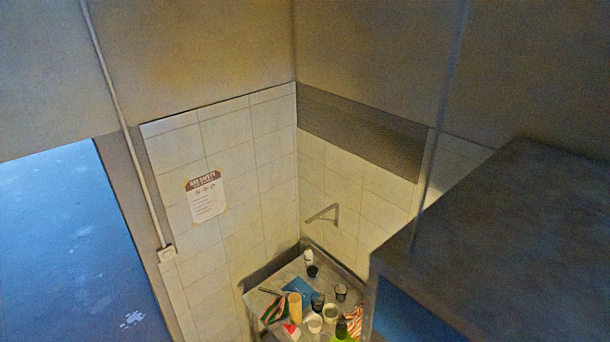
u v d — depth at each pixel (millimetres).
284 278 2256
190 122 1620
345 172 1916
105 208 4286
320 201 2222
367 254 2041
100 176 4936
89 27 1200
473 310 583
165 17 1374
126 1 1262
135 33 1323
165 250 1786
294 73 1958
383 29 1404
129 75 1367
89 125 1339
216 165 1822
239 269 2289
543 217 789
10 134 1181
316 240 2450
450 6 1170
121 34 1292
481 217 792
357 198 1919
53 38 1159
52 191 4624
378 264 690
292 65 1926
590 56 937
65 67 1213
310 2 1660
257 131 1925
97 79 1296
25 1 1077
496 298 603
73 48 1208
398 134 1537
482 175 945
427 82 1340
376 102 1574
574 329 551
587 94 973
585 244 713
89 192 4592
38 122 1222
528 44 1037
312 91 1889
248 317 2581
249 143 1920
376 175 1735
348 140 1811
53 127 1259
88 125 1336
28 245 3738
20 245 3739
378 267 694
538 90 1062
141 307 3044
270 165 2104
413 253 683
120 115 1383
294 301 1881
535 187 893
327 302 2092
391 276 672
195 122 1638
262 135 1964
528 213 802
